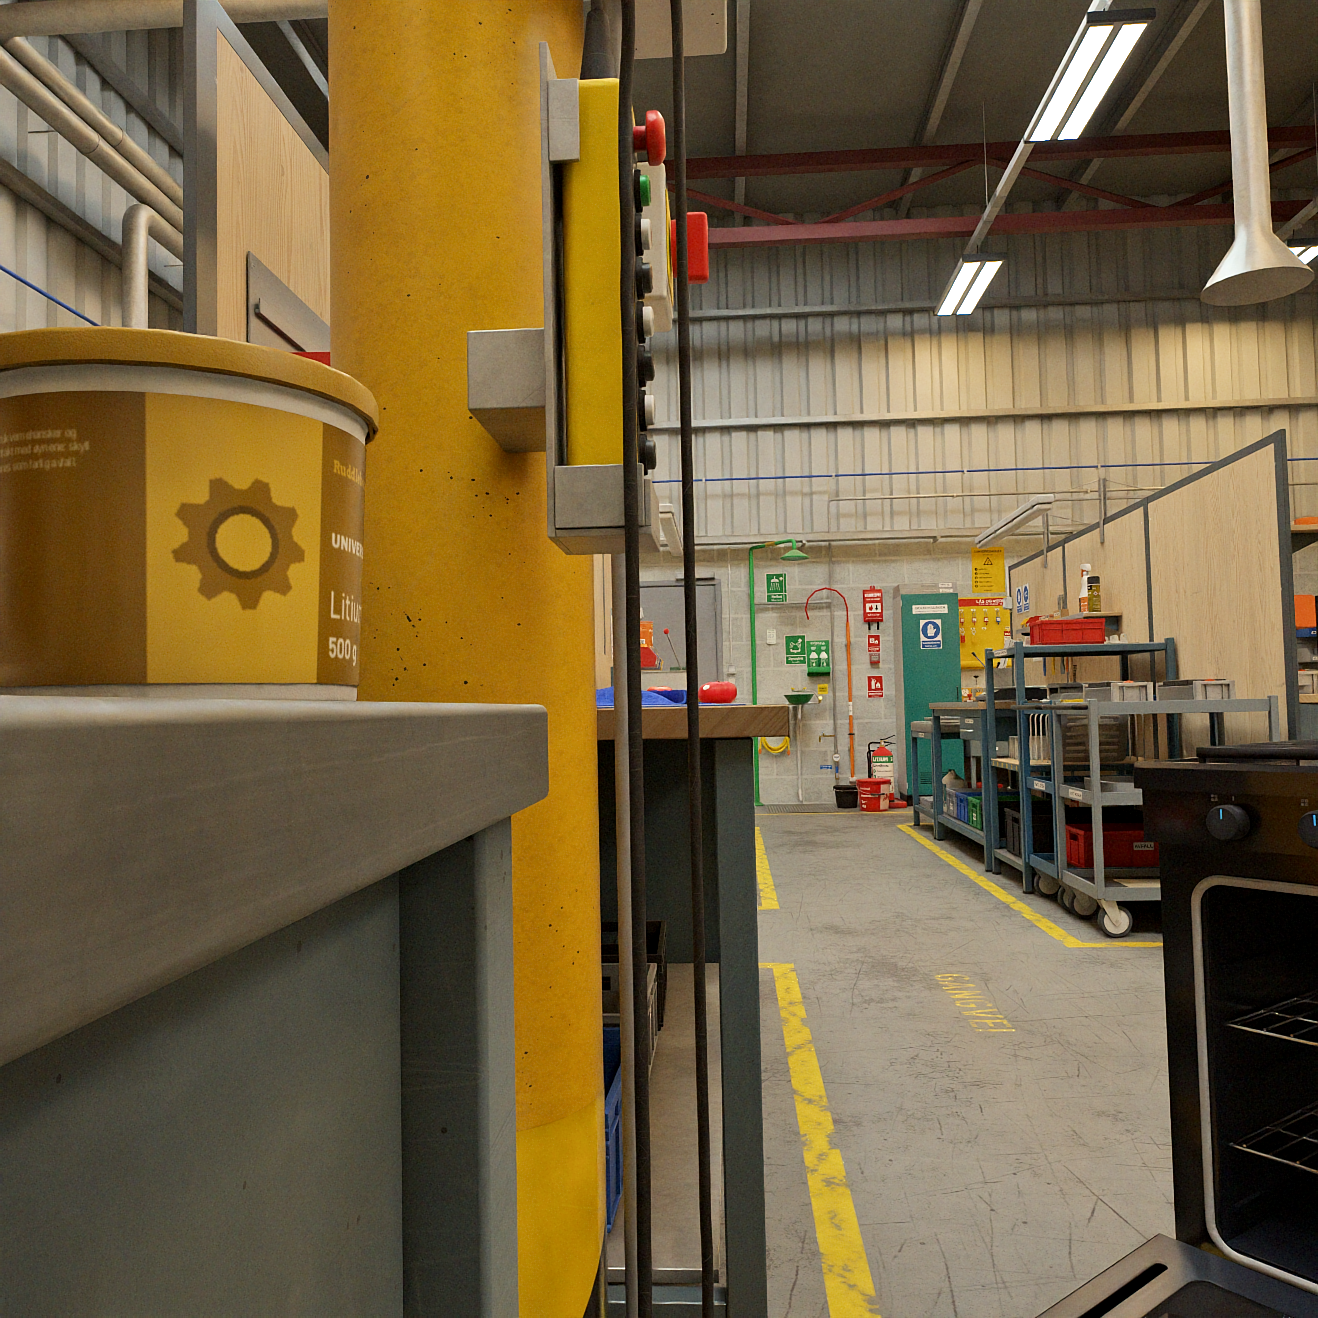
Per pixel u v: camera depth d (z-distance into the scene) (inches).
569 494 29.91
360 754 6.58
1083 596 232.78
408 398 36.10
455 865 11.51
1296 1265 50.95
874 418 397.26
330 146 39.34
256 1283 7.80
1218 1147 53.39
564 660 37.55
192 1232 6.91
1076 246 399.27
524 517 36.65
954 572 392.01
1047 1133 88.44
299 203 70.45
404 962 11.49
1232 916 55.23
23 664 9.65
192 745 4.53
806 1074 103.81
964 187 389.46
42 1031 3.52
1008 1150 85.26
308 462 10.58
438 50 36.58
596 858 39.34
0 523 9.76
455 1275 11.31
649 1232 28.01
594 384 30.56
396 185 36.54
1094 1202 76.13
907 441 401.00
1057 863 178.73
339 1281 9.40
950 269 401.82
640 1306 27.84
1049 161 372.01
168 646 9.69
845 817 340.41
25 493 9.65
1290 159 339.49
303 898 5.65
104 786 3.88
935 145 345.72
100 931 3.84
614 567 39.85
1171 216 339.96
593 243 30.76
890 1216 74.71
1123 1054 107.68
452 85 36.54
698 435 406.46
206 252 57.35
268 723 5.28
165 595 9.68
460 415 36.01
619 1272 54.96
